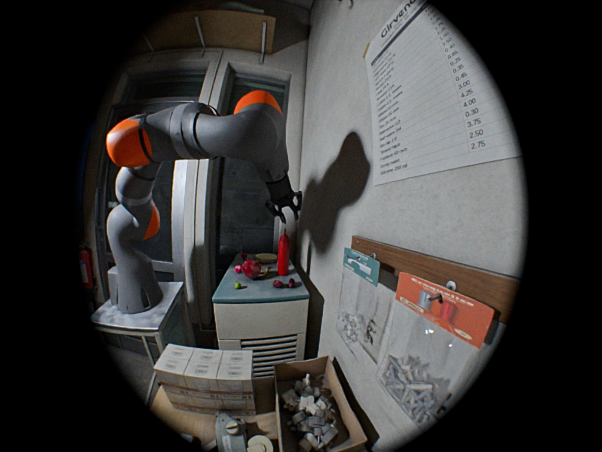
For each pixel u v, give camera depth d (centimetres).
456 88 12.0
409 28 16.2
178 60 70.2
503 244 8.2
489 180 10.0
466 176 13.0
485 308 6.8
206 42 71.7
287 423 21.4
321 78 66.8
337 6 43.9
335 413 26.3
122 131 18.3
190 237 83.5
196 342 84.6
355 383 28.9
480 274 9.8
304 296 48.7
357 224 37.4
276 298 45.7
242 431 18.1
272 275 61.8
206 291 87.7
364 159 35.2
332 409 25.9
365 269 25.1
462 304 9.2
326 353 47.0
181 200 81.0
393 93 24.2
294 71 98.7
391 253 24.1
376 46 26.5
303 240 86.8
